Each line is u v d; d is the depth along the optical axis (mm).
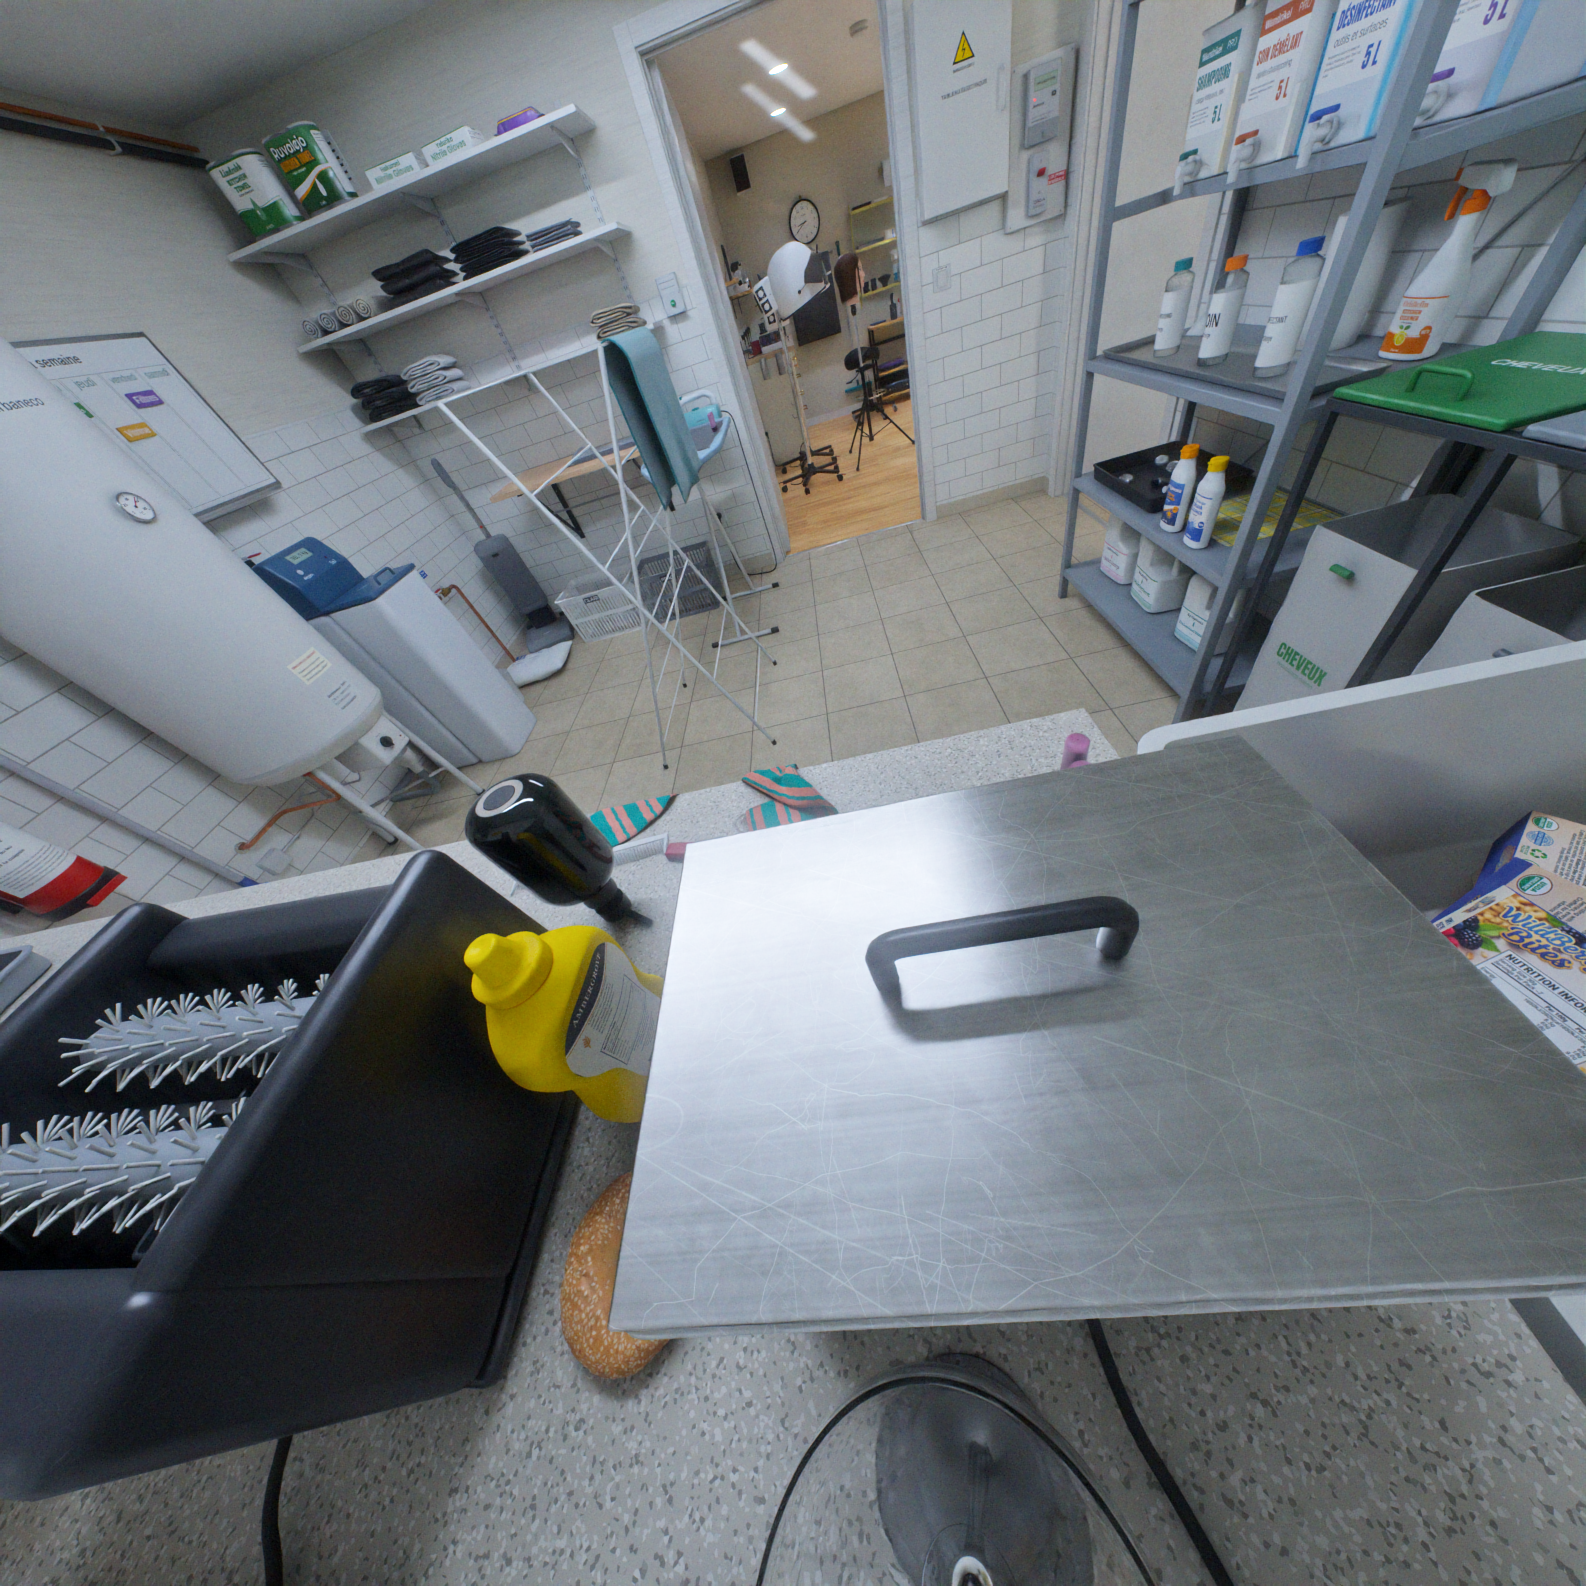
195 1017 296
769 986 195
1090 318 1581
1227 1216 125
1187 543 1397
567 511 3048
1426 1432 206
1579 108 738
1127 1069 150
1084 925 153
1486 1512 192
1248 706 1386
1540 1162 118
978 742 535
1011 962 179
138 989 330
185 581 1333
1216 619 1315
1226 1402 223
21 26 1401
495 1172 299
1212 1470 212
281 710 1527
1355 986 150
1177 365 1369
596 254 2306
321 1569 254
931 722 1899
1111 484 1741
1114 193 1389
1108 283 2301
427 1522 256
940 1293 128
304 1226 210
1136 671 1816
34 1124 284
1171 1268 121
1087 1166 137
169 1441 167
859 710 2056
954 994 176
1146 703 1699
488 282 2219
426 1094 268
